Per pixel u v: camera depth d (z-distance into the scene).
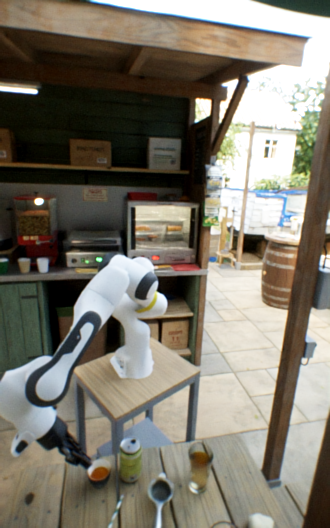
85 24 1.076
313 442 1.908
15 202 2.105
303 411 2.161
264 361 2.735
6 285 2.078
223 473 0.908
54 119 2.456
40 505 0.800
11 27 1.034
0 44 1.706
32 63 1.753
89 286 0.880
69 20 1.063
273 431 1.433
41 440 0.776
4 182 2.505
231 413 2.114
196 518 0.785
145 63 1.918
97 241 2.206
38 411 0.772
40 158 2.530
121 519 0.776
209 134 2.122
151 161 2.506
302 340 1.282
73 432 1.909
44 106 2.414
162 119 2.636
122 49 1.606
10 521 0.761
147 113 2.596
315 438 1.938
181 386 1.357
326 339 3.163
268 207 5.200
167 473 0.901
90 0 1.050
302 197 7.154
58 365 0.733
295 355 1.297
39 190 2.570
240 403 2.212
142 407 1.213
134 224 2.250
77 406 1.429
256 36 1.212
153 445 1.552
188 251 2.452
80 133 2.527
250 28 1.193
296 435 1.955
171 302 2.731
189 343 2.654
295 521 1.060
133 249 2.350
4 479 1.596
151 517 0.783
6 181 2.506
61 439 0.792
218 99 2.032
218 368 2.607
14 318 2.155
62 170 2.576
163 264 2.466
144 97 2.557
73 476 0.880
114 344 2.918
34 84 1.786
